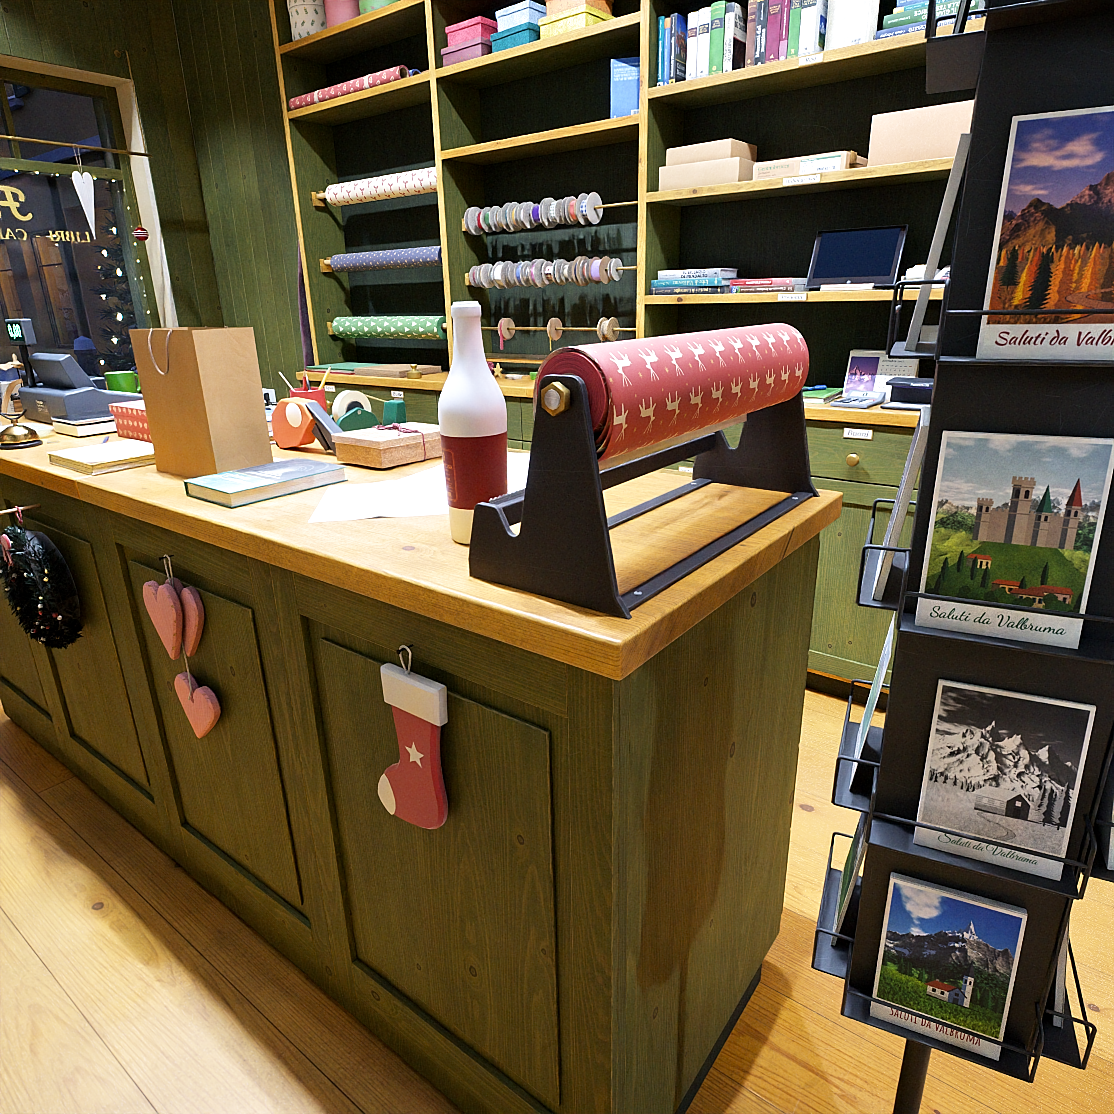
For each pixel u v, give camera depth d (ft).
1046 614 1.737
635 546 2.909
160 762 4.948
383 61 10.028
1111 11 1.420
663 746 2.633
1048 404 1.666
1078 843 1.933
